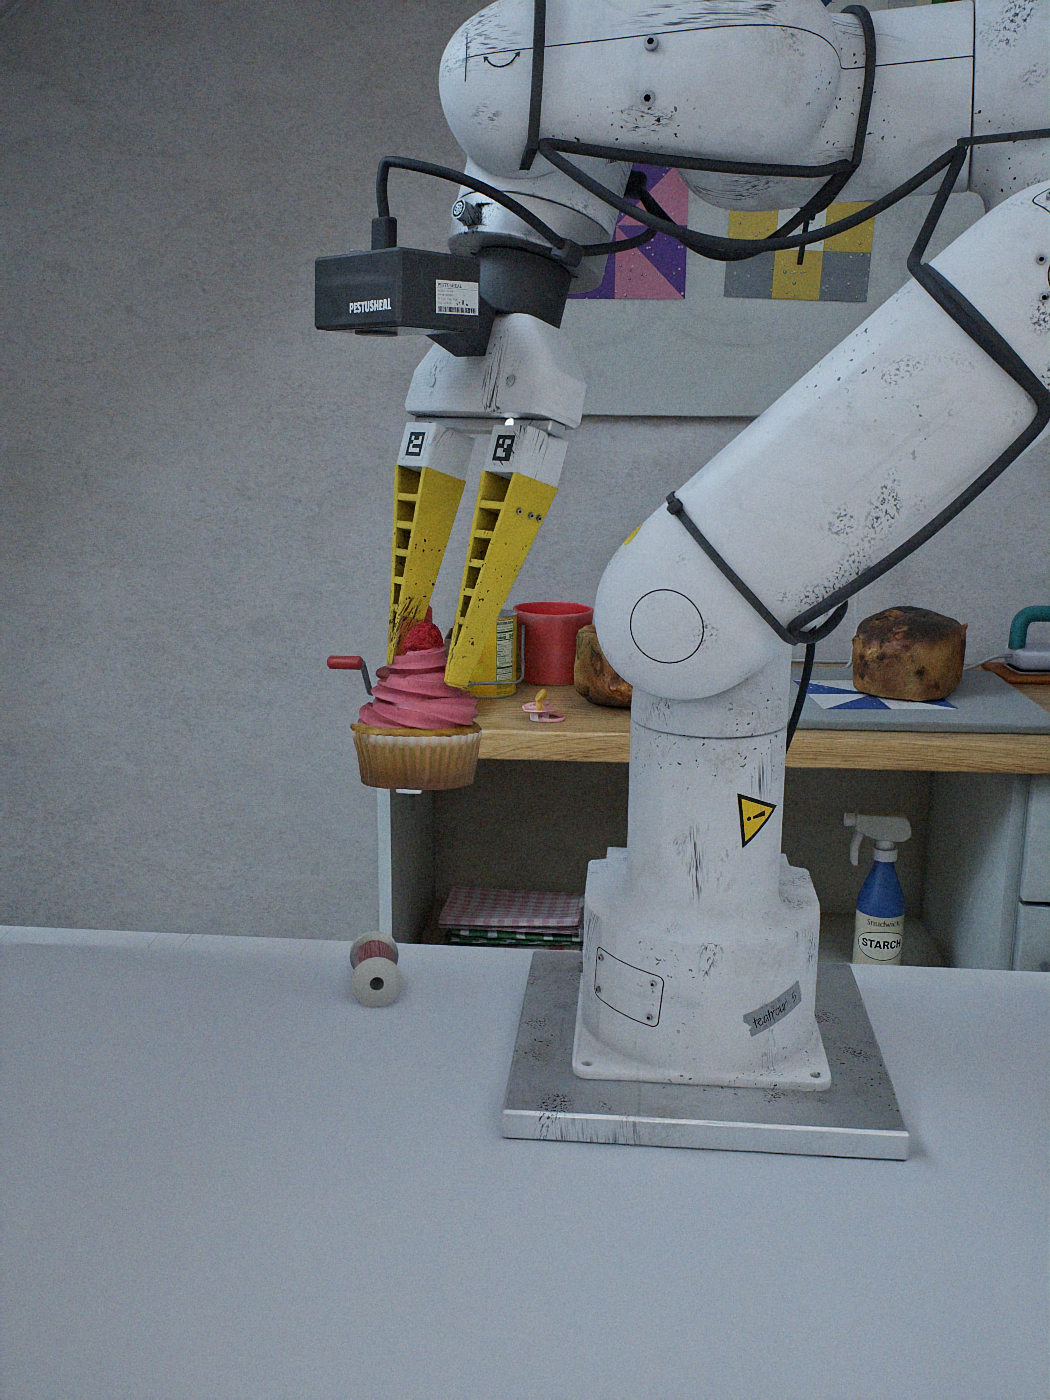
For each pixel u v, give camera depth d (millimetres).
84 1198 610
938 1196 616
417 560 677
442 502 681
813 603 549
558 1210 604
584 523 1948
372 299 594
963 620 1937
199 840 2101
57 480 1993
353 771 2057
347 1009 795
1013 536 1906
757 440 542
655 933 678
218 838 2098
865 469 523
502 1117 658
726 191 621
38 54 1864
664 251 1830
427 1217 598
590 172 631
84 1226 590
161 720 2062
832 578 542
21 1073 719
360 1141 657
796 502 533
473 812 2028
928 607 1936
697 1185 623
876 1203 611
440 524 683
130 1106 687
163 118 1870
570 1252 575
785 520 535
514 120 587
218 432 1959
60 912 2146
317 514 1974
